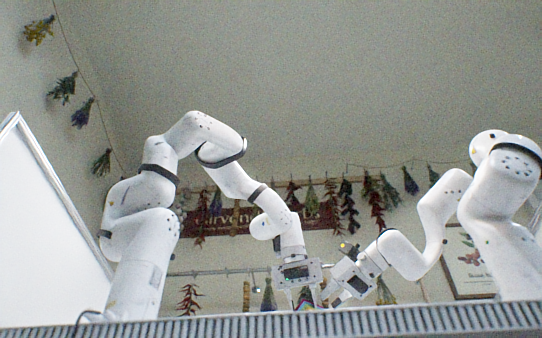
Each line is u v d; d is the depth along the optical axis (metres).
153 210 0.886
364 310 0.602
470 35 2.758
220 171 1.154
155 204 0.939
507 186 0.762
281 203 1.161
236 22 2.706
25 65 2.166
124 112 3.170
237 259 2.714
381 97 3.075
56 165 2.389
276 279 1.193
